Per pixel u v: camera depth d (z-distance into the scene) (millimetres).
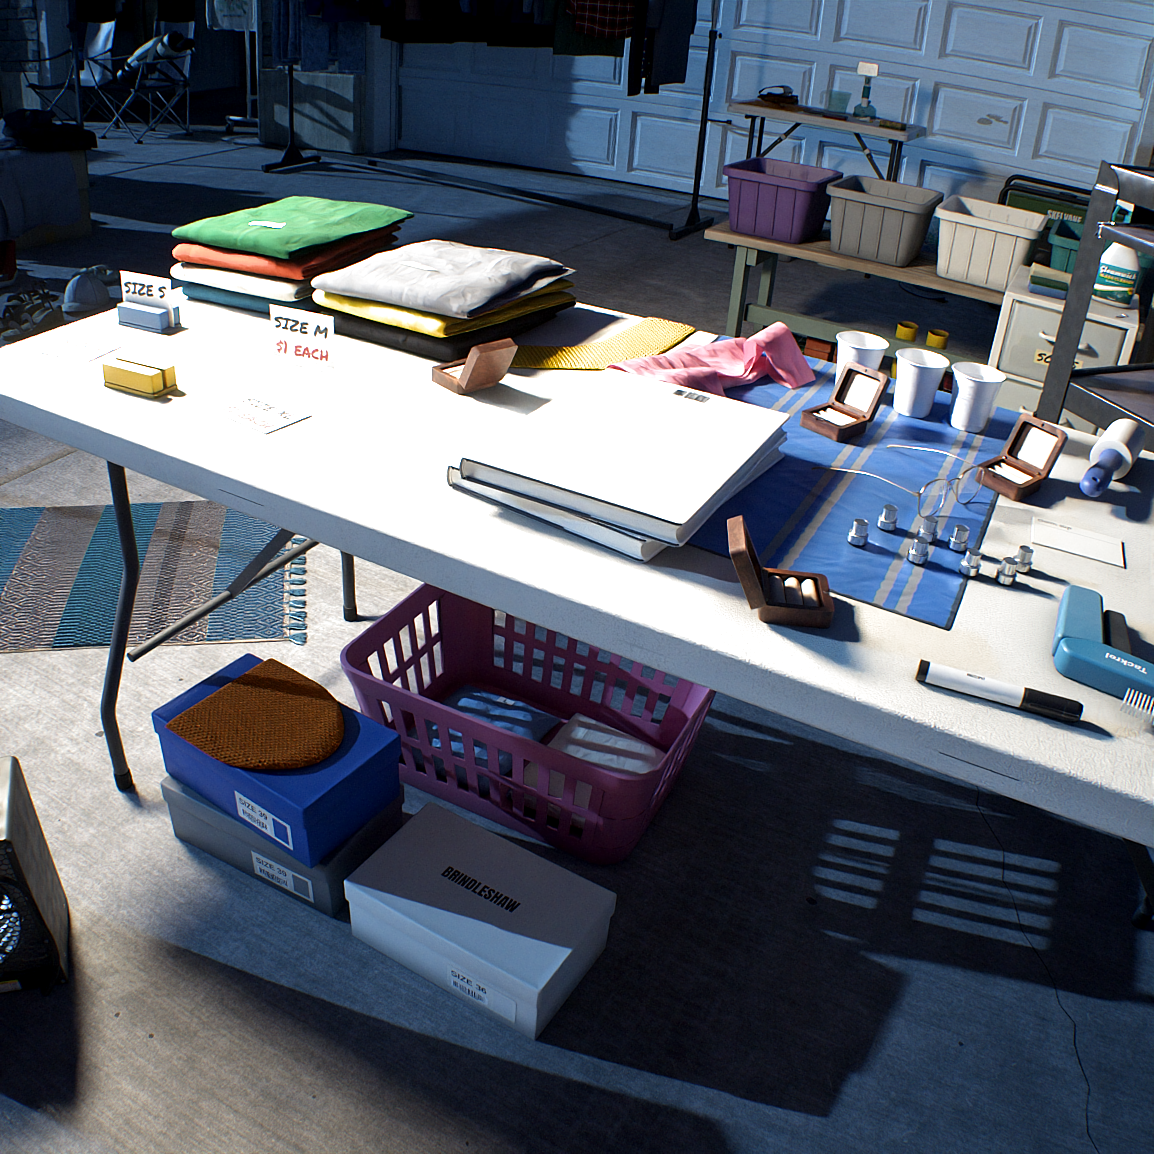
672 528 906
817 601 866
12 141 4423
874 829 1665
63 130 4361
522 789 1541
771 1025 1327
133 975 1322
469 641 1918
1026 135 5162
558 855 1585
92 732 1744
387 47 6761
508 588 907
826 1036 1312
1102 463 1123
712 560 944
